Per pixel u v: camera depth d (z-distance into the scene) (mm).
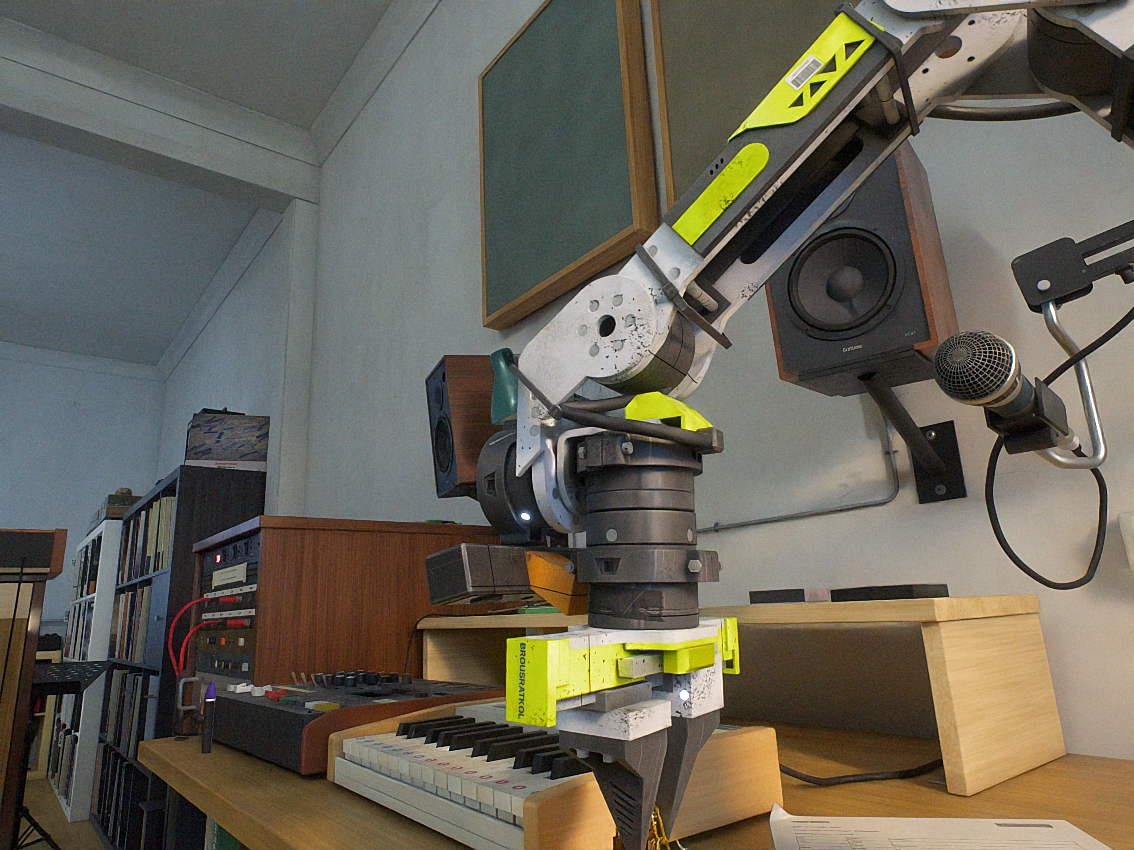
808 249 802
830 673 1007
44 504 5270
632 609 336
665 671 330
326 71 2803
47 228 3811
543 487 372
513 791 497
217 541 1526
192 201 3623
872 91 365
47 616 5135
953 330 822
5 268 4209
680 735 351
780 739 898
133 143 2745
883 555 968
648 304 351
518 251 1679
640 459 344
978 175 930
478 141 2050
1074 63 297
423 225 2277
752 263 389
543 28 1716
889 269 748
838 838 514
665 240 359
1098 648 769
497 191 1793
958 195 948
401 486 2170
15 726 2296
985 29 344
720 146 1210
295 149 3157
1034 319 858
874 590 833
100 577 3800
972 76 344
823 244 796
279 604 1290
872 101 364
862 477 1005
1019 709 702
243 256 4099
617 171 1425
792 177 383
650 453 345
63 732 4115
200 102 2903
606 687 313
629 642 327
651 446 346
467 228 2037
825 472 1052
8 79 2541
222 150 2971
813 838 516
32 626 2378
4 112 2540
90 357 5594
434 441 1505
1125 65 267
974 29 347
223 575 1528
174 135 2861
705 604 1197
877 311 754
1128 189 799
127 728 3051
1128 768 681
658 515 344
